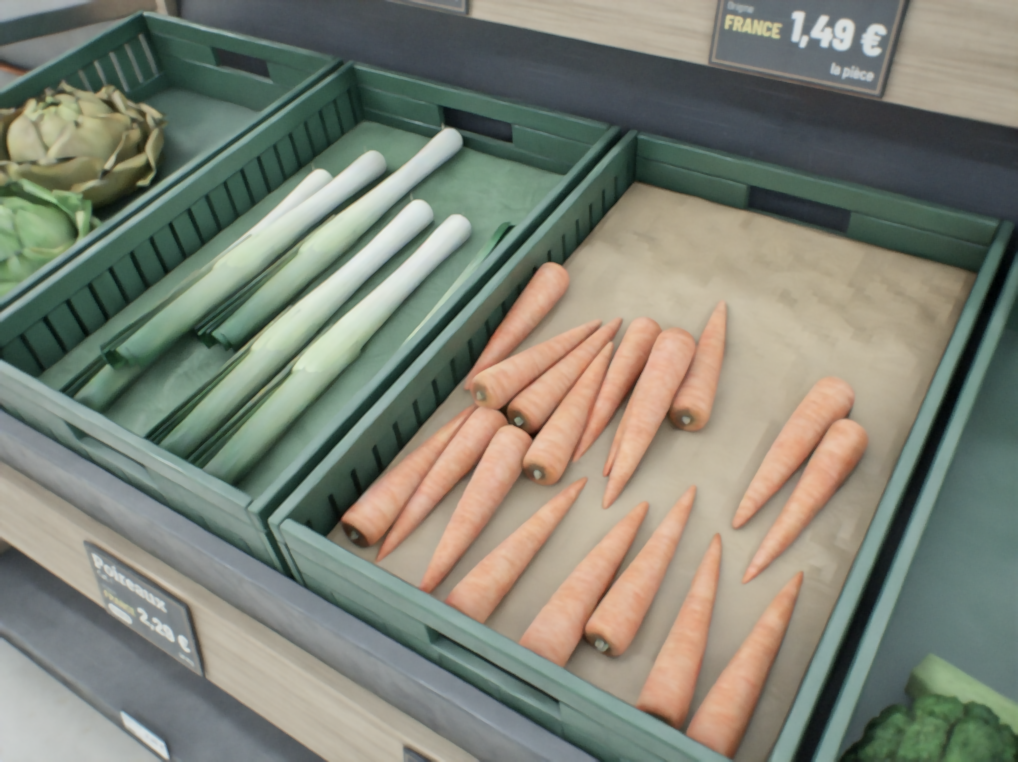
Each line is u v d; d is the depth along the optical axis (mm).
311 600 729
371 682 748
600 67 1063
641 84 1045
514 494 747
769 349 832
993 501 771
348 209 1028
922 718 535
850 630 716
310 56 1204
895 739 533
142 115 1249
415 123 1179
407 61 1214
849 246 916
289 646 809
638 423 744
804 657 628
